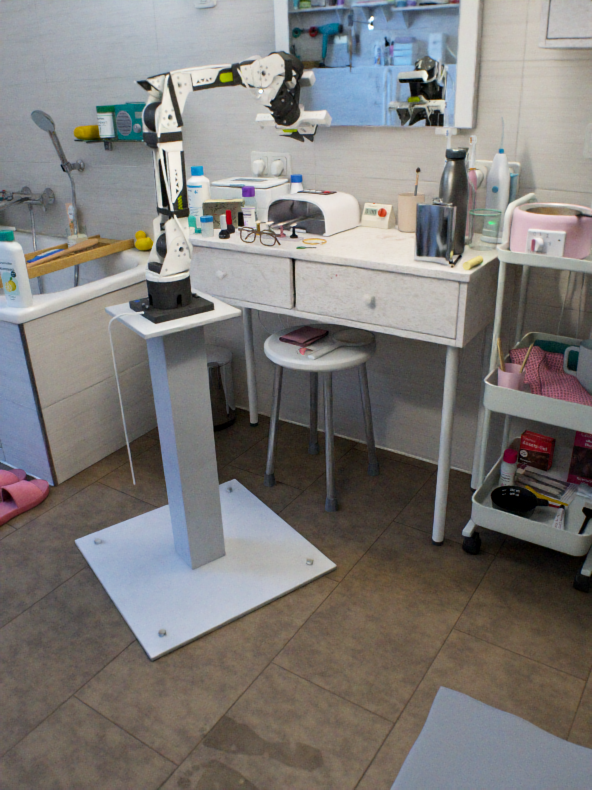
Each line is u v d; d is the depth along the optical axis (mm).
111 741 1264
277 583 1645
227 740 1263
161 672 1417
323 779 1183
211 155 2175
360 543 1796
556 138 1583
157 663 1440
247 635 1509
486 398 1496
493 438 1998
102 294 2075
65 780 1190
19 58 2499
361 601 1596
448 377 1560
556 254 1296
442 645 1463
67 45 2338
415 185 1704
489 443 2013
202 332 1473
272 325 2310
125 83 2258
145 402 2353
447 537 1806
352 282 1576
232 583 1649
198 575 1679
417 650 1452
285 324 2276
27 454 2115
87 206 2603
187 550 1685
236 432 2380
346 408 2269
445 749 1219
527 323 1804
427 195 1822
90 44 2277
